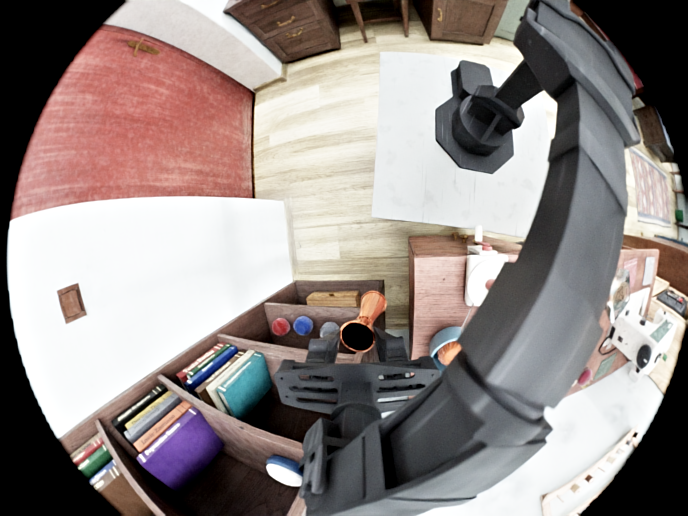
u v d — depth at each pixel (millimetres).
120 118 327
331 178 1168
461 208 432
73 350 132
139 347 353
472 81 308
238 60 750
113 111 277
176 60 455
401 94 402
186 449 231
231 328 720
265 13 483
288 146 1184
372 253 1203
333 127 1099
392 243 1165
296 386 183
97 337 223
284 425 535
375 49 908
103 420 129
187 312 557
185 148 724
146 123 467
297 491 296
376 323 792
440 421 54
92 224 232
